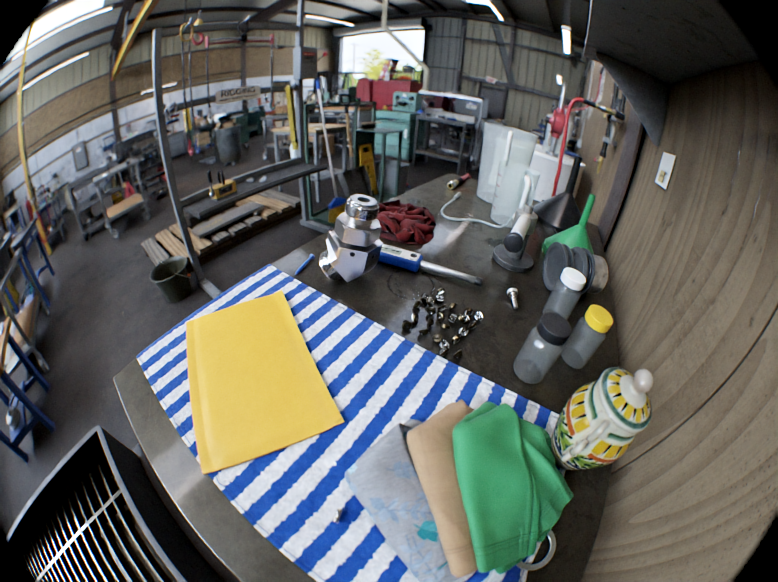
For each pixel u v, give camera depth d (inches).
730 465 2.29
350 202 14.61
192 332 13.61
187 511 6.87
